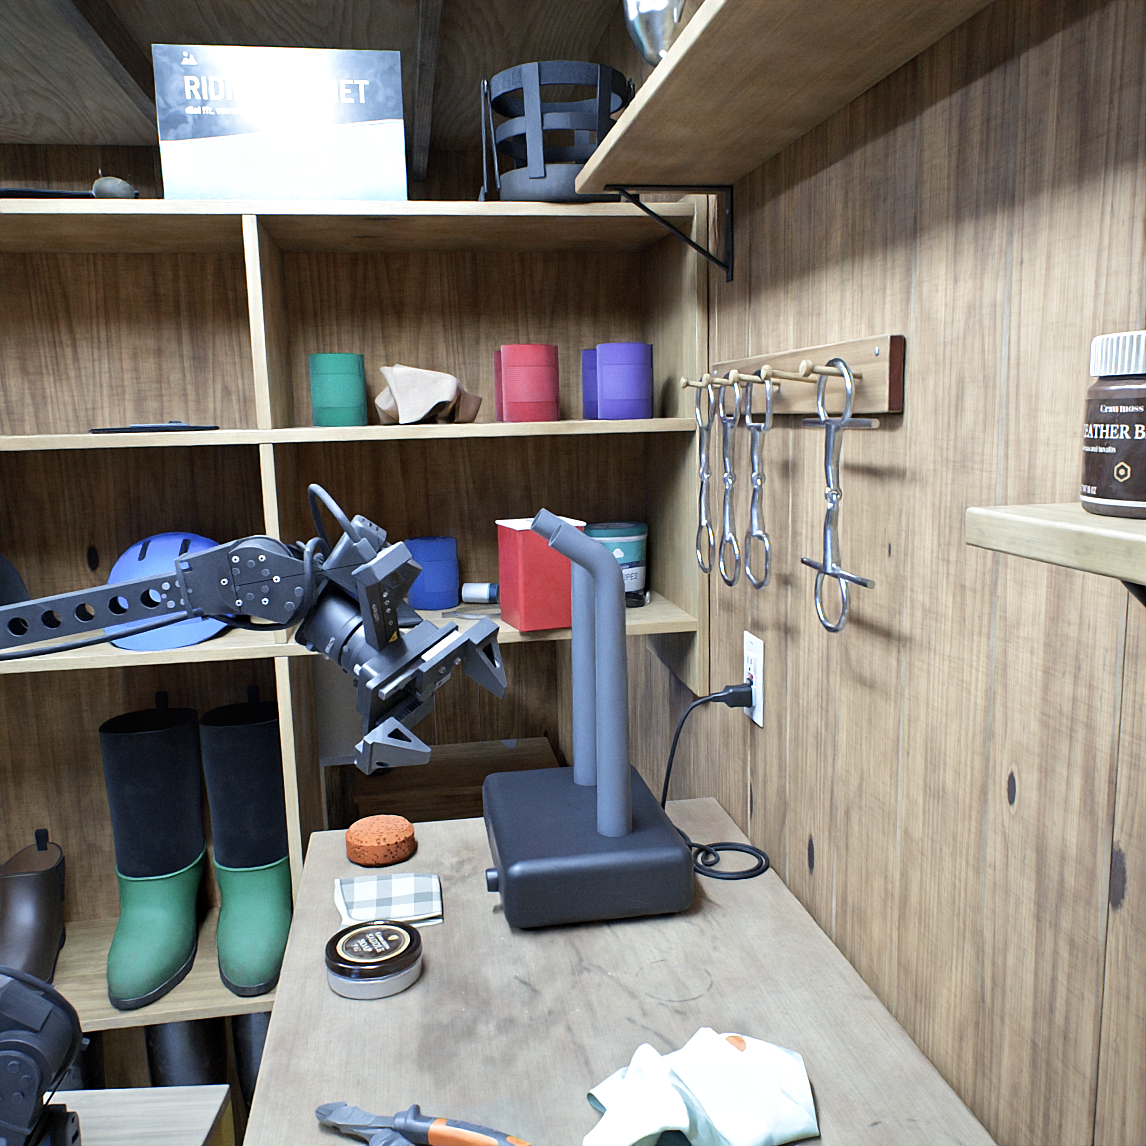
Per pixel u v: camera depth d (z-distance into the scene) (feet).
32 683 5.601
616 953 3.585
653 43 3.995
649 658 6.405
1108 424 1.501
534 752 10.127
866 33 2.622
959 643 2.756
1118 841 2.169
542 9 6.363
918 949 3.077
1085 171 2.160
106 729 5.348
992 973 2.679
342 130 4.527
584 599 4.308
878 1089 2.837
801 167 3.646
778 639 4.120
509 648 10.531
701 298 4.788
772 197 3.936
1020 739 2.500
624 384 4.952
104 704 5.680
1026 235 2.372
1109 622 2.158
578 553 3.709
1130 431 1.466
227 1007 4.959
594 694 4.379
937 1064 2.998
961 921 2.821
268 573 2.814
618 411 4.986
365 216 4.534
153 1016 4.906
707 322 4.813
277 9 6.256
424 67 6.490
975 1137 2.643
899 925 3.194
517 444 5.827
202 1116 3.463
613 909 3.738
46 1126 3.114
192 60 4.387
